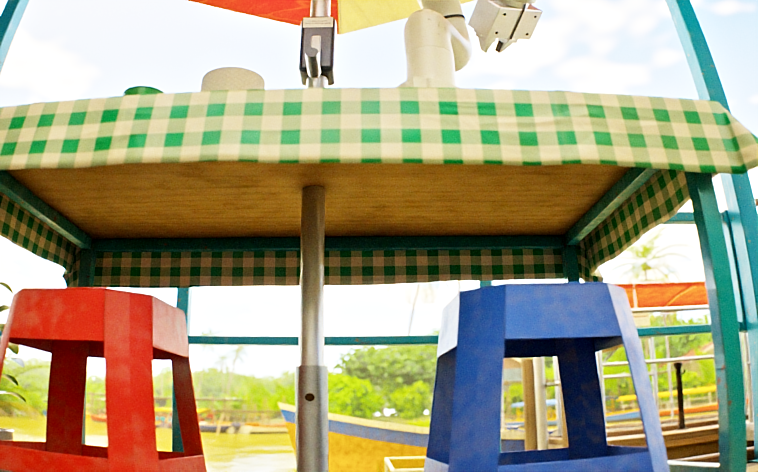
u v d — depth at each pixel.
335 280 1.505
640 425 6.501
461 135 0.820
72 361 1.028
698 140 0.831
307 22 1.265
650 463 0.730
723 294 0.787
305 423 1.017
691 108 0.854
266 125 0.818
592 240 1.469
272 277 1.505
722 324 0.773
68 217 1.302
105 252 1.506
